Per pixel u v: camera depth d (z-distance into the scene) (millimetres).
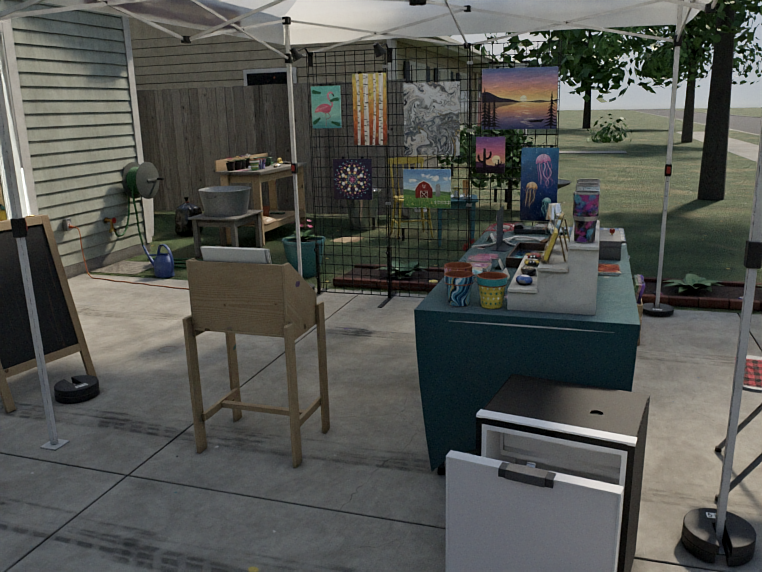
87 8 3150
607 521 1588
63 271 3735
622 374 2268
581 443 1822
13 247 3516
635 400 2030
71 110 6102
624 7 4336
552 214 3681
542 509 1659
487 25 4662
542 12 4538
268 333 2723
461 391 2495
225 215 6840
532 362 2356
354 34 4959
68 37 6020
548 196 4678
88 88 6303
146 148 9949
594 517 1601
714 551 2125
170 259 6075
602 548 1610
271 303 2683
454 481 1757
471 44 4599
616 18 4409
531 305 2357
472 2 4620
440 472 2720
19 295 3511
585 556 1636
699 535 2167
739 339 2037
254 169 7393
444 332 2410
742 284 5224
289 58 5077
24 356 3490
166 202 10079
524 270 2517
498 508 1716
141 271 6386
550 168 4627
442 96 4724
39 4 5682
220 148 9581
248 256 2667
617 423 1887
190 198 9937
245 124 9373
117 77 6676
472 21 4686
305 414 2907
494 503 1718
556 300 2326
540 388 2136
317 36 5046
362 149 8954
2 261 3457
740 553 2109
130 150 6926
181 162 9830
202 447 2954
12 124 5477
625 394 2074
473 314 2353
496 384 2441
